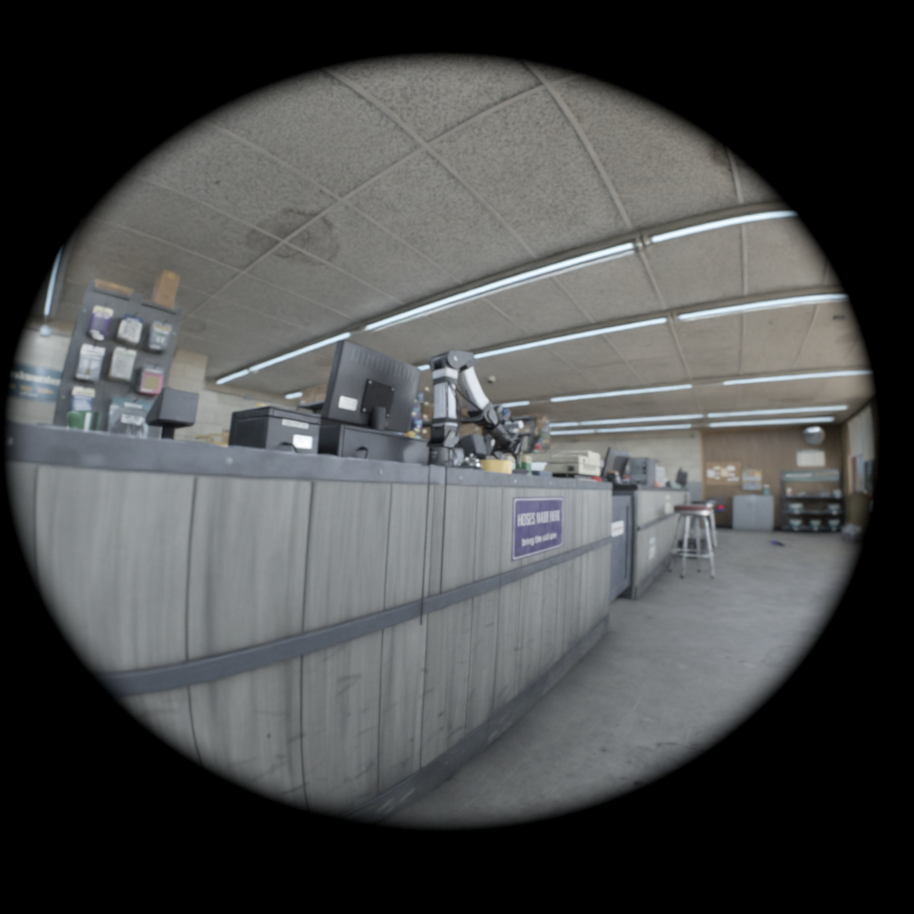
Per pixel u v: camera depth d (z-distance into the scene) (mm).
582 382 5332
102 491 434
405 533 865
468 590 1022
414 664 864
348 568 735
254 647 565
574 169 1642
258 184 1788
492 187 1812
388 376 1237
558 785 882
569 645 1656
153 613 467
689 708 1244
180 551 505
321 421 1179
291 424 899
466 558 1048
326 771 646
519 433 7065
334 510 717
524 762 1003
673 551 3768
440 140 1519
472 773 953
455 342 4027
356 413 1161
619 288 2737
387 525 822
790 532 7106
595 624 1966
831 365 3782
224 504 560
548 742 1106
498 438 1332
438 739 916
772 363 3985
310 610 663
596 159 1559
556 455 2223
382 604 799
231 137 1443
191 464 526
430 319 3472
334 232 2228
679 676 1524
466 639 1032
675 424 8098
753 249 2049
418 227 2171
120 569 442
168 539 493
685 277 2484
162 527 489
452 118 1397
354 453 1013
